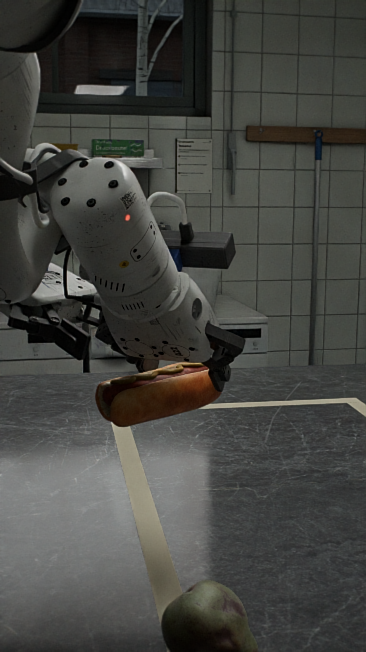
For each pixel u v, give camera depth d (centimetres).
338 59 310.9
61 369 253.3
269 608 75.8
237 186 312.2
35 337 249.4
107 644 69.6
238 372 173.5
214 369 80.6
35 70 53.9
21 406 145.3
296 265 322.7
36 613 74.6
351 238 325.3
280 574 82.6
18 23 40.9
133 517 96.7
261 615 74.5
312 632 71.7
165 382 81.2
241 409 144.5
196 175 307.9
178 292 72.1
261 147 311.3
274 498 103.0
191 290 72.9
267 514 97.9
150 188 305.7
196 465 115.1
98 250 63.2
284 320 326.0
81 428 132.4
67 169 64.2
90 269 66.2
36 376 168.5
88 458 117.7
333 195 320.5
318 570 83.5
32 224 63.2
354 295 330.0
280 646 69.4
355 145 318.5
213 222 312.9
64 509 99.0
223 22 299.8
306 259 323.1
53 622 73.0
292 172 315.5
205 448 122.7
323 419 138.5
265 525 94.7
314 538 91.2
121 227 62.0
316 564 84.8
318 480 109.5
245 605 76.3
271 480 109.4
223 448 122.7
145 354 79.9
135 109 310.5
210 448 122.7
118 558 85.9
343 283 328.1
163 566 84.2
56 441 125.5
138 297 68.6
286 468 114.1
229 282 318.5
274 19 303.3
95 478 109.6
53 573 82.4
